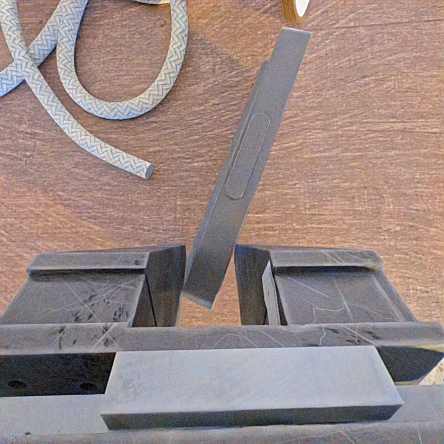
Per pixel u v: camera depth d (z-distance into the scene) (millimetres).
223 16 218
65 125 197
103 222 199
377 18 213
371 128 202
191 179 201
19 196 204
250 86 209
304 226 194
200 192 200
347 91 206
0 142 210
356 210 194
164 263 81
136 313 51
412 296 185
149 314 62
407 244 190
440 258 188
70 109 212
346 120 203
